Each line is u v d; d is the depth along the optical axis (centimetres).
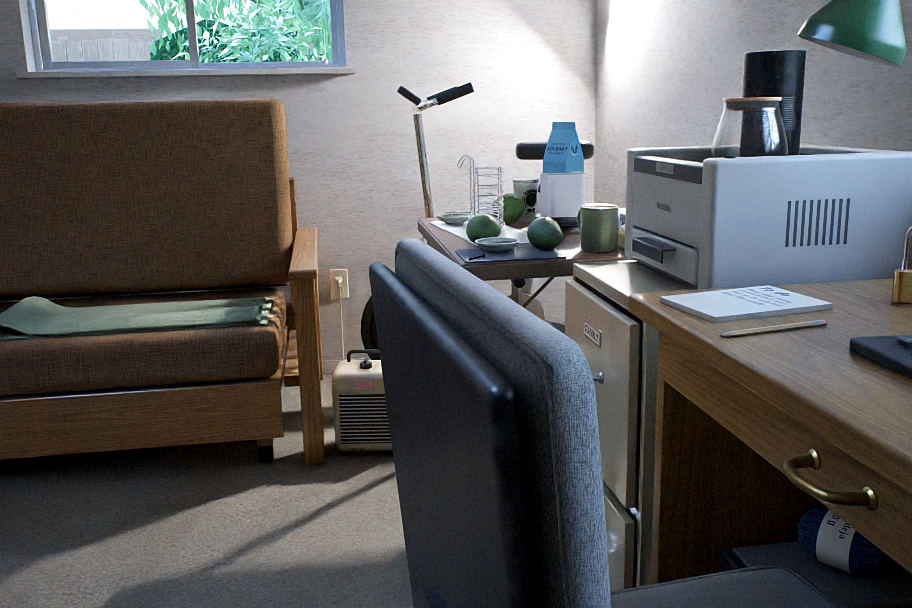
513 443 44.6
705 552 128.5
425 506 70.4
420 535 76.0
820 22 107.4
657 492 125.9
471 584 56.6
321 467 245.4
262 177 280.0
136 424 234.7
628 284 142.0
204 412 236.9
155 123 275.5
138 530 210.9
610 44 305.6
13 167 268.7
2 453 230.6
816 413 76.2
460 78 316.0
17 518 218.7
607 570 46.3
